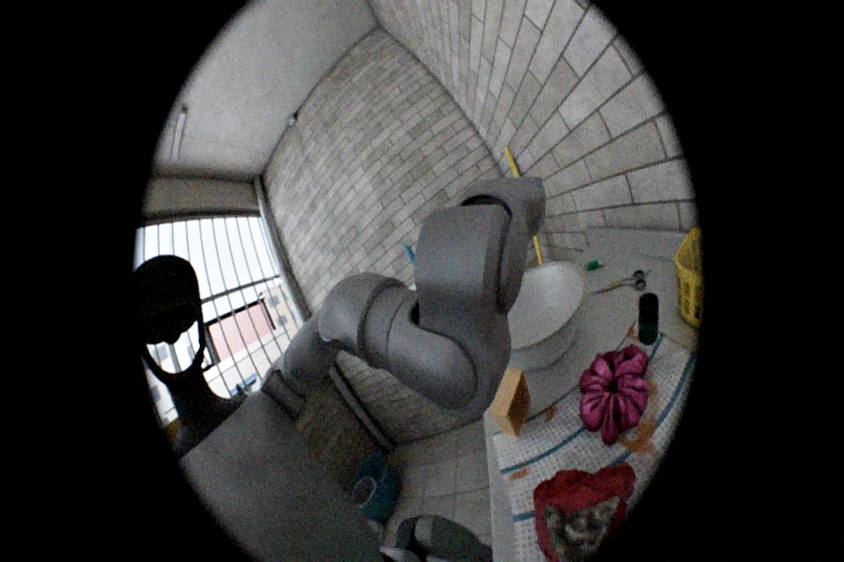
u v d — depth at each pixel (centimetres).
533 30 14.6
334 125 93.8
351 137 93.3
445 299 7.5
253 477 6.6
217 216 73.5
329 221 107.0
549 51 15.7
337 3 38.9
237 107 49.6
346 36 65.9
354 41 73.3
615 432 6.7
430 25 39.6
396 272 103.1
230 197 84.4
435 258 7.5
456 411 8.0
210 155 52.4
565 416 14.5
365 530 12.6
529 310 38.6
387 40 73.1
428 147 86.1
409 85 79.7
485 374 6.9
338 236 107.4
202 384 7.8
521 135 46.8
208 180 61.8
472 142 80.5
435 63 62.9
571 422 13.2
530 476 11.9
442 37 41.6
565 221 47.1
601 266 27.5
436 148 85.3
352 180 98.5
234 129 59.2
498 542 7.4
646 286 13.0
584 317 23.6
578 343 21.1
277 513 6.0
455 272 6.9
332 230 107.6
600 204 27.1
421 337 8.6
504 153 66.3
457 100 74.0
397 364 9.5
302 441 15.4
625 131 11.0
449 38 39.3
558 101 23.4
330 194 103.4
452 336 8.0
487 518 46.4
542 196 10.8
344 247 107.7
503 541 7.3
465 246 6.6
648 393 5.4
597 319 20.5
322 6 35.6
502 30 20.9
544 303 35.6
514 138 52.0
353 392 131.5
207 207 61.6
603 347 16.2
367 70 81.3
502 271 6.5
